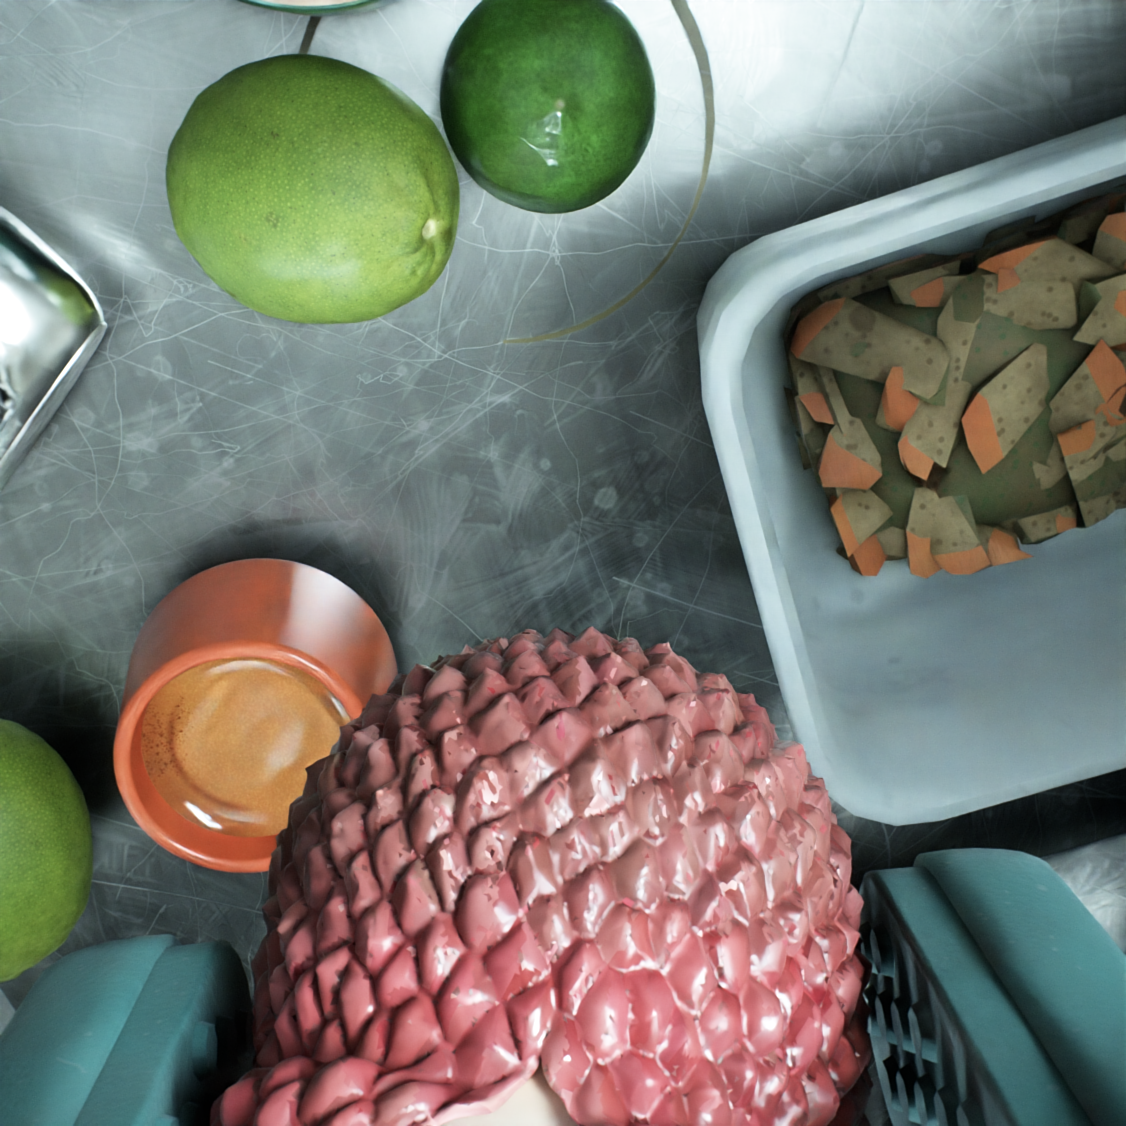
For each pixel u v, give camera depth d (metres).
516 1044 0.070
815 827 0.082
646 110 0.340
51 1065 0.077
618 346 0.374
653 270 0.369
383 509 0.383
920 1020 0.078
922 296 0.351
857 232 0.280
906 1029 0.082
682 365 0.377
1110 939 0.080
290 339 0.367
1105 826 0.432
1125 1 0.358
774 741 0.087
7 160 0.349
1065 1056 0.069
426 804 0.076
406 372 0.372
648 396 0.379
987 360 0.353
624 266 0.368
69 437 0.370
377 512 0.383
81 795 0.376
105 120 0.347
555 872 0.073
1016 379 0.352
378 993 0.073
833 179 0.366
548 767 0.076
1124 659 0.346
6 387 0.325
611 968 0.072
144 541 0.380
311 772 0.086
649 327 0.373
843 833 0.088
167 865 0.410
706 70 0.354
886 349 0.349
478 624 0.396
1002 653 0.362
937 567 0.368
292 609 0.345
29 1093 0.075
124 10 0.341
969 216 0.281
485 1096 0.069
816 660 0.371
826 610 0.395
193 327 0.364
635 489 0.387
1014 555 0.367
